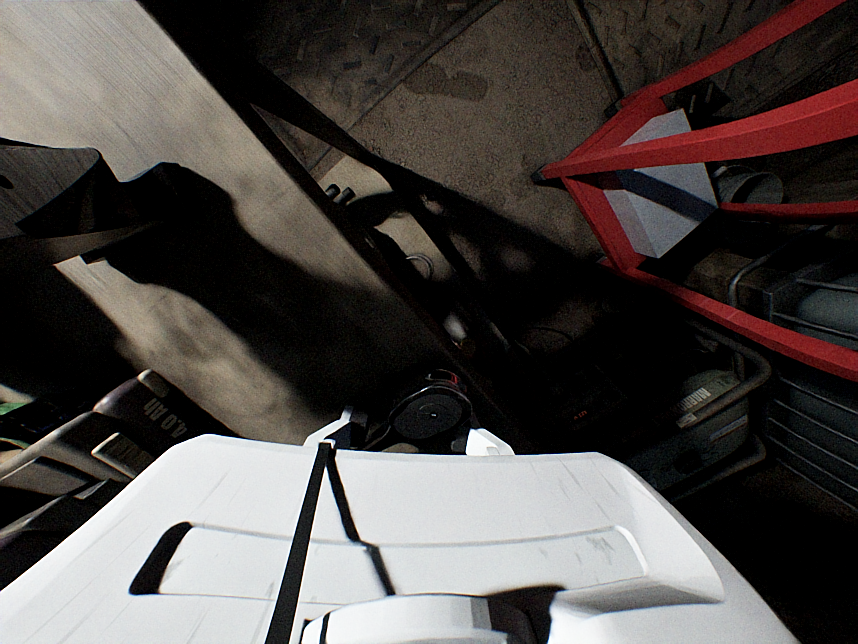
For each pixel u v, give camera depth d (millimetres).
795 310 601
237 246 111
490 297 1057
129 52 76
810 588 970
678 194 590
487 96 753
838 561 976
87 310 123
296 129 774
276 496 71
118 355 137
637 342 961
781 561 1022
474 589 55
